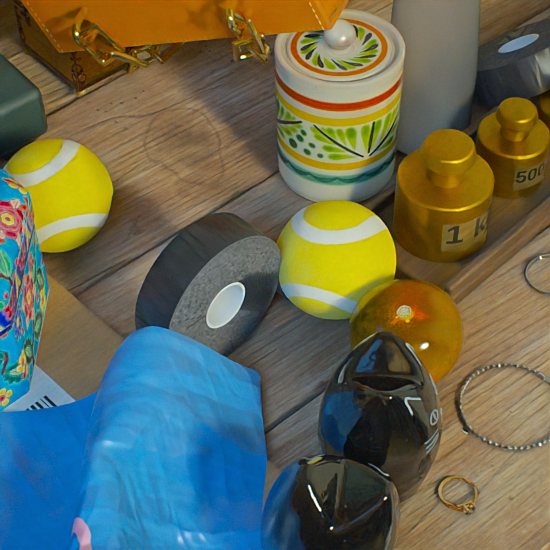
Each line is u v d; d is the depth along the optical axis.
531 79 0.776
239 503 0.616
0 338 0.628
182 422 0.607
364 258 0.666
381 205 0.744
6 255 0.629
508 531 0.613
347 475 0.541
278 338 0.700
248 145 0.811
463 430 0.653
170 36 0.757
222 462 0.619
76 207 0.706
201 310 0.646
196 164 0.799
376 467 0.543
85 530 0.547
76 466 0.629
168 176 0.792
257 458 0.631
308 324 0.706
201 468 0.611
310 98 0.709
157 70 0.866
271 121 0.827
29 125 0.784
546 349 0.691
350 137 0.726
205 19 0.734
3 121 0.767
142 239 0.754
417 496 0.628
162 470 0.599
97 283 0.730
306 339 0.699
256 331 0.703
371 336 0.587
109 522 0.553
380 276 0.673
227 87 0.852
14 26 0.902
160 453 0.598
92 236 0.731
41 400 0.665
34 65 0.870
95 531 0.548
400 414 0.565
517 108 0.732
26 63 0.872
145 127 0.824
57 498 0.620
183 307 0.631
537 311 0.710
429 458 0.595
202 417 0.618
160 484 0.597
